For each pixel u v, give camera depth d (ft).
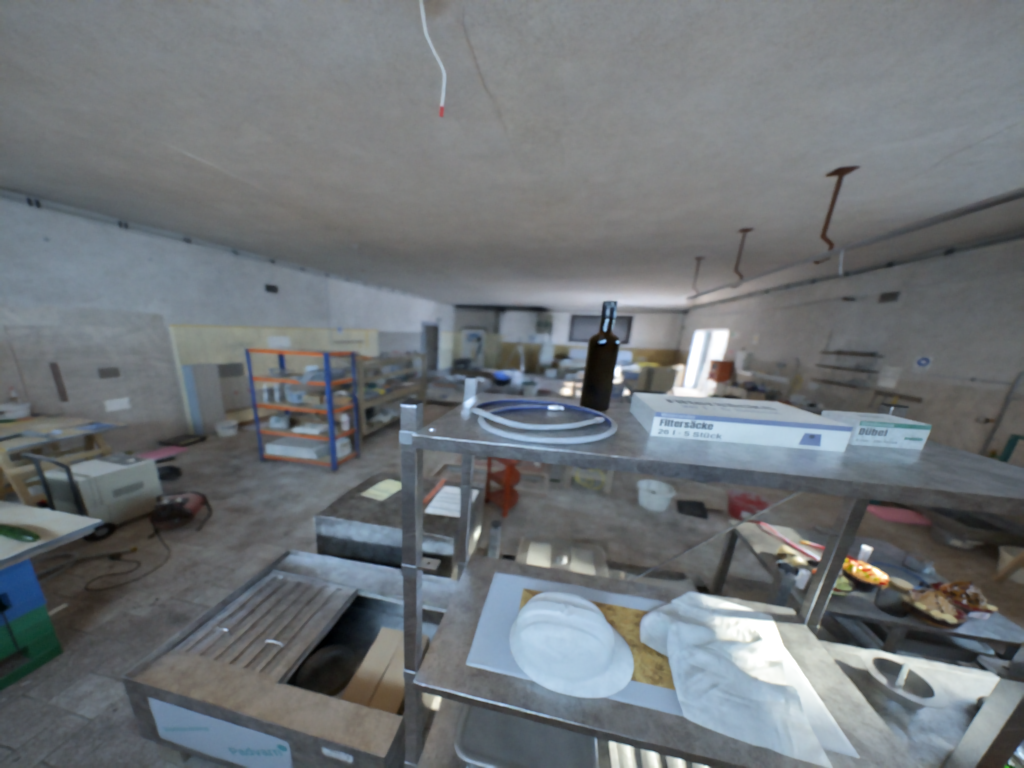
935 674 3.147
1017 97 4.245
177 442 12.749
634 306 34.649
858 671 3.147
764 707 2.181
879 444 1.890
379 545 5.188
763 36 3.538
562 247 12.377
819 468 1.524
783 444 1.816
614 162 6.212
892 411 2.341
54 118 5.516
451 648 2.514
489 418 2.022
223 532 7.549
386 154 6.247
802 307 17.039
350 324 23.019
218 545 7.105
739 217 8.715
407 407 1.817
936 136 5.086
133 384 11.829
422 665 2.379
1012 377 8.671
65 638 4.928
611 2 3.241
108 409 11.251
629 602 3.015
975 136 5.049
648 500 9.163
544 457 1.657
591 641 2.298
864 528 8.761
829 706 2.214
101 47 4.024
